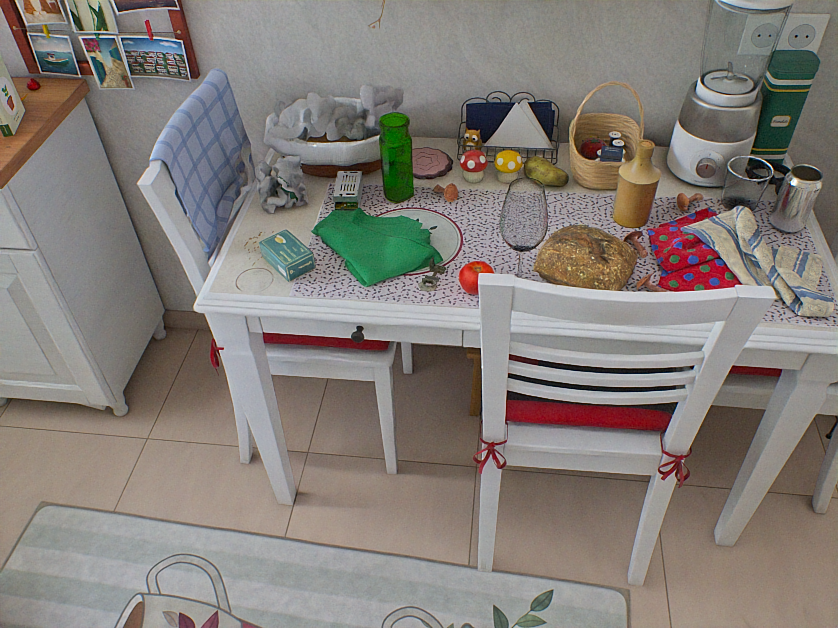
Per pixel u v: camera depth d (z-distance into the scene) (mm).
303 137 1690
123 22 1666
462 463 1974
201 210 1540
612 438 1468
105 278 1946
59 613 1710
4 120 1556
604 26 1541
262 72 1711
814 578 1719
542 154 1670
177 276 2217
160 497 1927
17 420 2123
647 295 1087
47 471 1995
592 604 1687
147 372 2240
